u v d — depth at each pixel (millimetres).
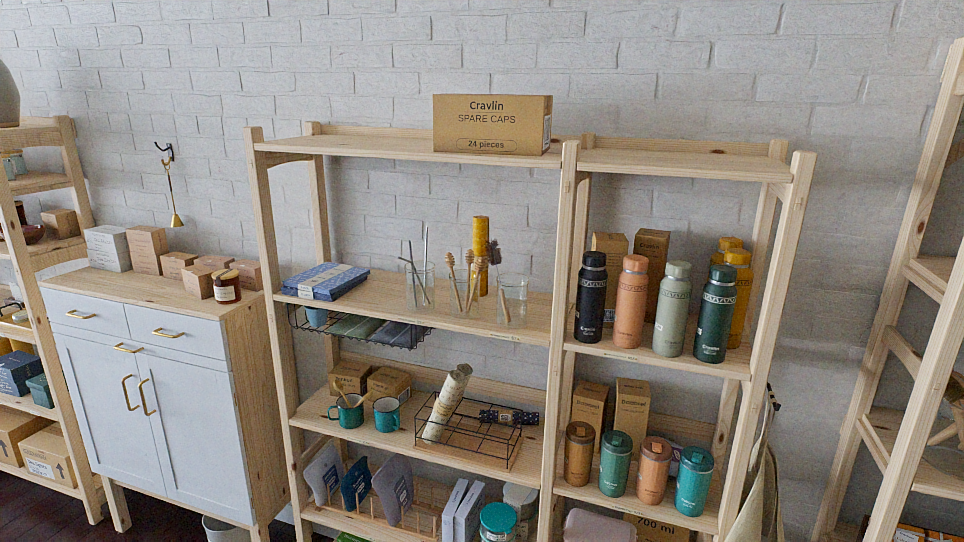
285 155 1493
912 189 1155
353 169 1641
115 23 1780
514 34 1355
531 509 1650
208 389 1715
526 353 1634
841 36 1132
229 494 1853
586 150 1298
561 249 1166
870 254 1237
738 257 1156
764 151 1237
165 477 1946
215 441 1787
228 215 1872
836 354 1330
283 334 1567
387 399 1632
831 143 1196
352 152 1269
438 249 1626
